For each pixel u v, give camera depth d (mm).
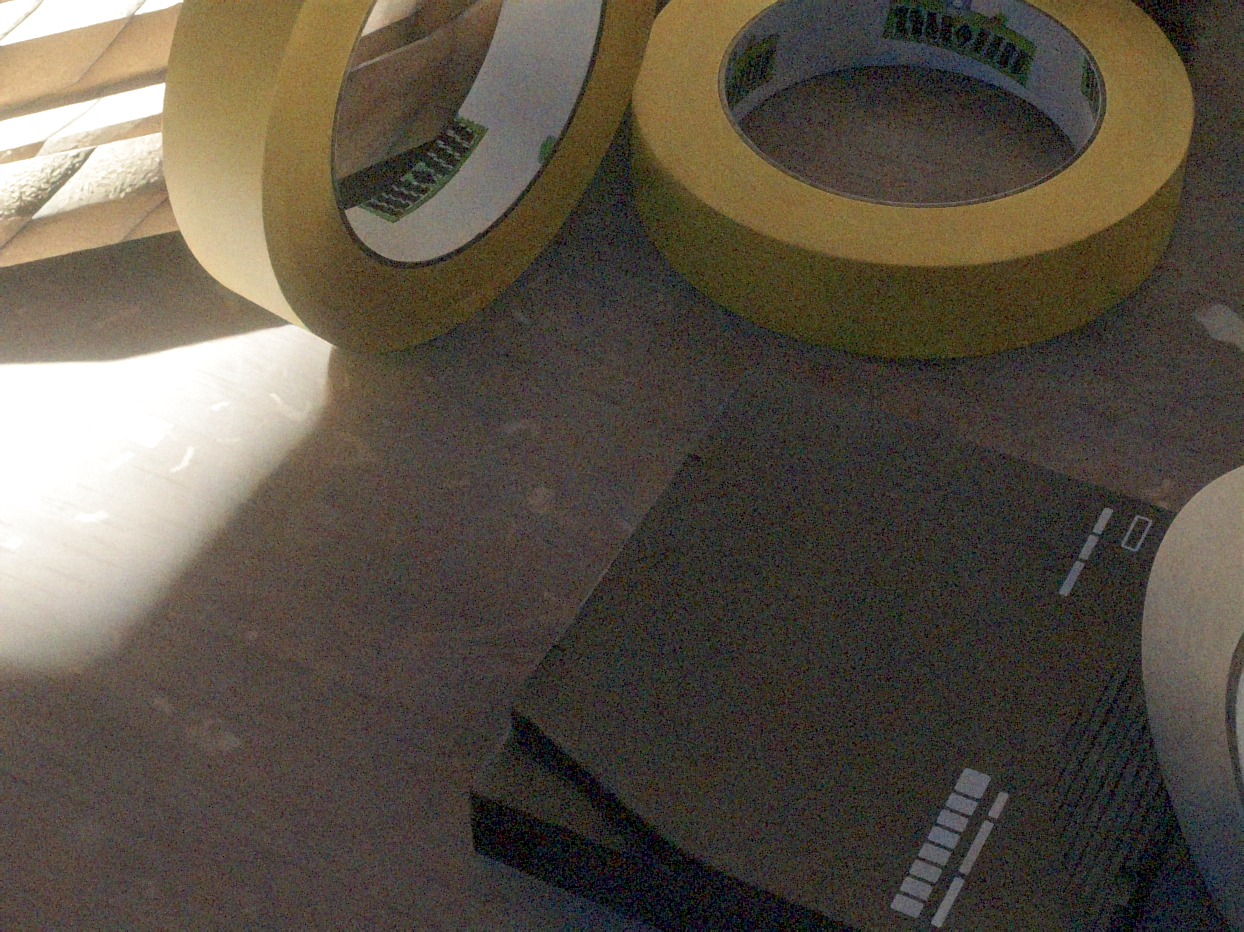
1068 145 567
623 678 433
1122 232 515
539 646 466
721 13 560
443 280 512
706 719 427
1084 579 449
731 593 446
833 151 565
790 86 581
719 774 419
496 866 432
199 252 481
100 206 510
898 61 585
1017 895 403
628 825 417
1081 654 437
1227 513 372
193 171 462
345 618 471
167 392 512
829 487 464
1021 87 576
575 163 533
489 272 525
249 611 472
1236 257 541
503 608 472
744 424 475
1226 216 550
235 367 517
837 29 577
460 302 521
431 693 458
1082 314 524
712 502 461
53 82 531
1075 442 503
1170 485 495
